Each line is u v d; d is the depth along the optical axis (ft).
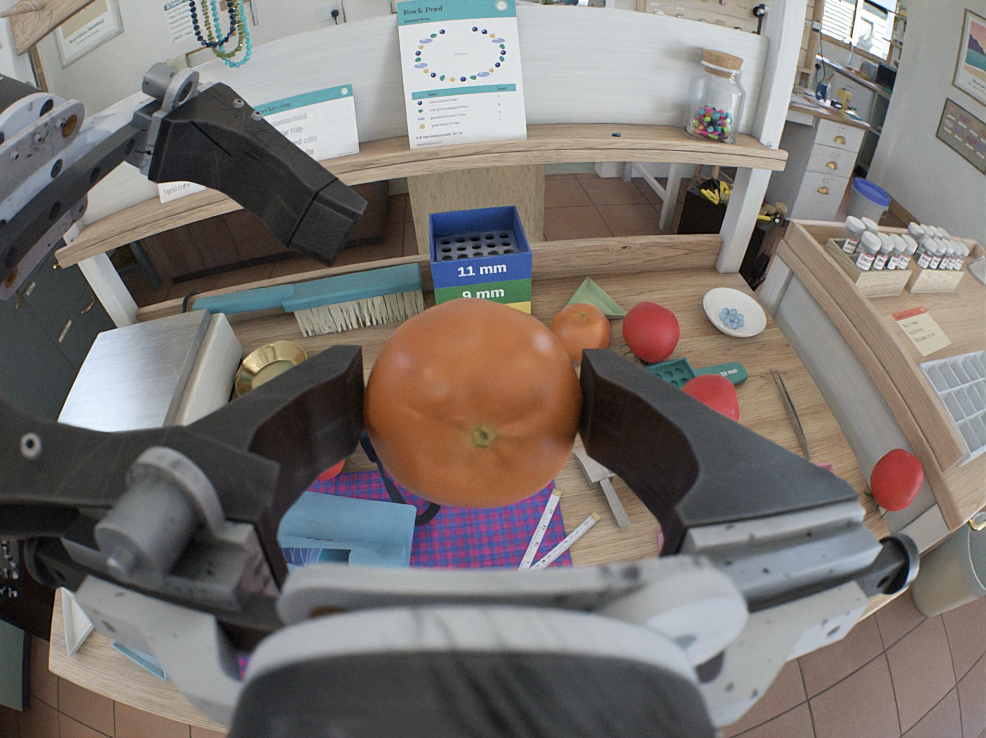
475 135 1.204
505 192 4.997
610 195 7.579
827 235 1.645
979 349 1.220
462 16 1.028
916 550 0.181
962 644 2.083
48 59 3.654
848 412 1.426
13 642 1.993
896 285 1.402
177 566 0.167
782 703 2.431
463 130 1.194
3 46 0.493
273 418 0.297
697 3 5.326
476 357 0.354
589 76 1.220
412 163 1.164
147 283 6.666
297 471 0.331
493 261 1.307
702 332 1.618
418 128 1.176
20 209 0.210
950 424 0.878
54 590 2.471
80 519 0.174
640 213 7.155
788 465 0.249
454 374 0.349
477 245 1.512
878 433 1.251
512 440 0.363
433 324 0.380
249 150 0.401
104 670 0.768
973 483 0.834
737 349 1.554
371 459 1.238
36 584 2.234
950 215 6.091
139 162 0.352
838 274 1.373
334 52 1.059
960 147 5.083
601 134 1.279
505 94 1.154
